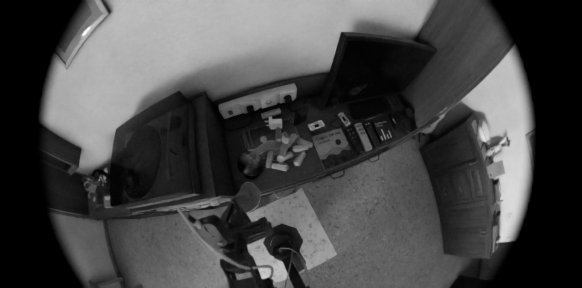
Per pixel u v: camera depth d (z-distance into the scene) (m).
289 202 0.792
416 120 0.815
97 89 0.242
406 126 0.822
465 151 0.785
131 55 0.267
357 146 0.749
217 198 0.568
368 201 1.316
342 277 1.023
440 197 1.168
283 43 0.520
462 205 0.791
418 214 1.209
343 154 0.747
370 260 1.072
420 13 0.375
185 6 0.246
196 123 0.527
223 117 0.808
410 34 0.534
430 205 1.230
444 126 1.296
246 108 0.740
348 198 1.337
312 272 1.065
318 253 0.679
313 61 0.659
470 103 0.786
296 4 0.367
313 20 0.443
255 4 0.334
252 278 0.174
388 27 0.496
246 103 0.699
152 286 0.777
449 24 0.275
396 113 0.800
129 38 0.213
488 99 0.501
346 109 0.856
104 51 0.169
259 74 0.641
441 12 0.275
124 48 0.226
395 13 0.408
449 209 0.996
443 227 1.046
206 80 0.555
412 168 1.426
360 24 0.481
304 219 0.756
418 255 0.999
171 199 0.370
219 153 0.625
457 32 0.256
